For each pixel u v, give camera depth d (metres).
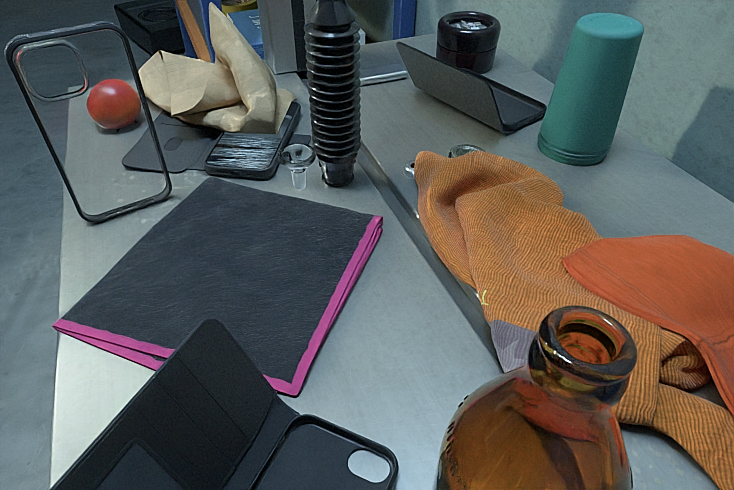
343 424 0.339
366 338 0.390
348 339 0.389
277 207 0.490
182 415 0.286
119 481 0.256
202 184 0.514
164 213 0.499
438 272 0.458
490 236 0.438
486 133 0.610
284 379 0.356
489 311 0.381
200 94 0.611
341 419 0.342
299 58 0.721
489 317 0.381
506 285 0.398
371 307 0.413
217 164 0.538
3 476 1.103
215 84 0.598
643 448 0.329
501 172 0.514
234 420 0.312
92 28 0.397
